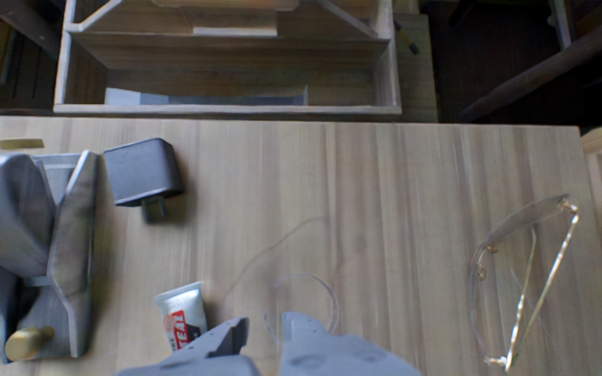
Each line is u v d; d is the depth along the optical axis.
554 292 0.210
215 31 0.305
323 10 0.274
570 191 0.225
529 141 0.229
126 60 0.346
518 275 0.210
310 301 0.194
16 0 0.315
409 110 0.403
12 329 0.168
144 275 0.188
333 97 0.386
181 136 0.206
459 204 0.215
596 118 0.533
